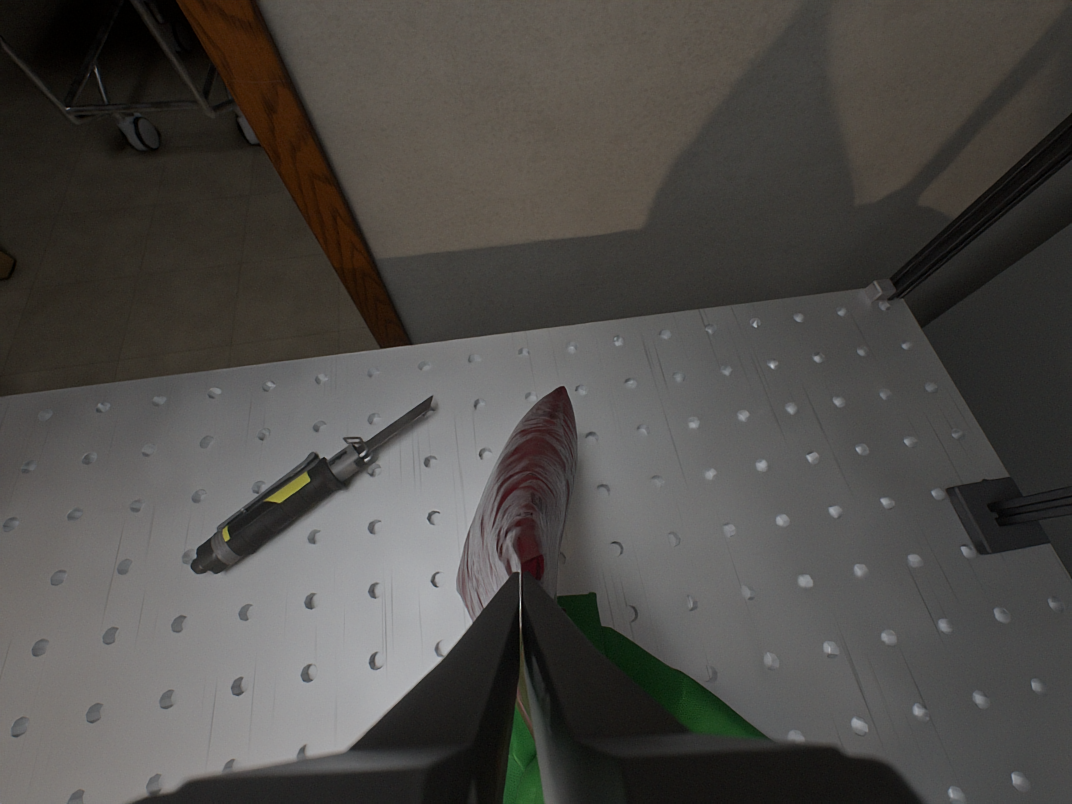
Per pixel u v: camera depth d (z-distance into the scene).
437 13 0.385
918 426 0.452
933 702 0.354
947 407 0.461
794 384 0.468
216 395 0.460
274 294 1.398
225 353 1.308
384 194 0.534
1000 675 0.362
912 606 0.382
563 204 0.596
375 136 0.470
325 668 0.354
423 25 0.391
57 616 0.364
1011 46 0.506
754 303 0.510
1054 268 0.634
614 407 0.452
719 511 0.412
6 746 0.329
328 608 0.371
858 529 0.408
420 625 0.368
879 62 0.495
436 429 0.438
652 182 0.589
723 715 0.339
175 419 0.436
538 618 0.092
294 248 1.475
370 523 0.402
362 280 0.637
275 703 0.343
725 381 0.468
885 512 0.415
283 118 0.425
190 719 0.338
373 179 0.514
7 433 0.427
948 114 0.575
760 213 0.678
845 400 0.462
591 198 0.595
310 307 1.381
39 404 0.439
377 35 0.391
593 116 0.493
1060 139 0.349
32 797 0.317
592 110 0.487
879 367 0.479
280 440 0.430
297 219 1.527
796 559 0.396
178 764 0.327
